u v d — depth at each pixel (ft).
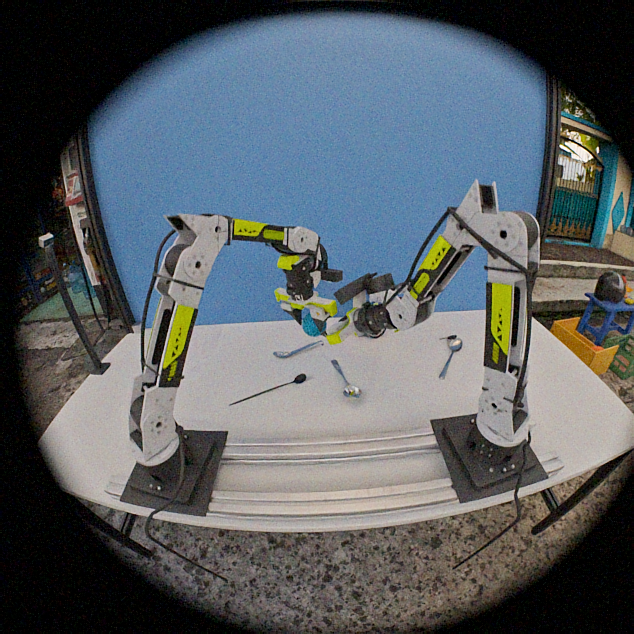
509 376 1.151
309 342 2.870
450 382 2.250
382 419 1.946
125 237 2.603
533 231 0.944
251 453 1.562
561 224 11.598
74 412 1.866
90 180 2.155
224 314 3.212
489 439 1.278
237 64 1.845
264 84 1.986
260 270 2.960
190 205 2.524
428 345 2.747
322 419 1.967
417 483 1.360
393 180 2.547
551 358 2.419
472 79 1.988
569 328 5.989
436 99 2.121
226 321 3.264
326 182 2.529
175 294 1.162
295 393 2.213
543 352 2.518
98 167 2.139
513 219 0.920
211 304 3.131
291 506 1.268
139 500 1.175
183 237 1.281
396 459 1.643
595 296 5.605
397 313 1.657
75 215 4.817
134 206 2.442
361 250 2.915
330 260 2.954
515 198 2.650
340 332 1.885
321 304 2.058
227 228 1.301
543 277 8.970
